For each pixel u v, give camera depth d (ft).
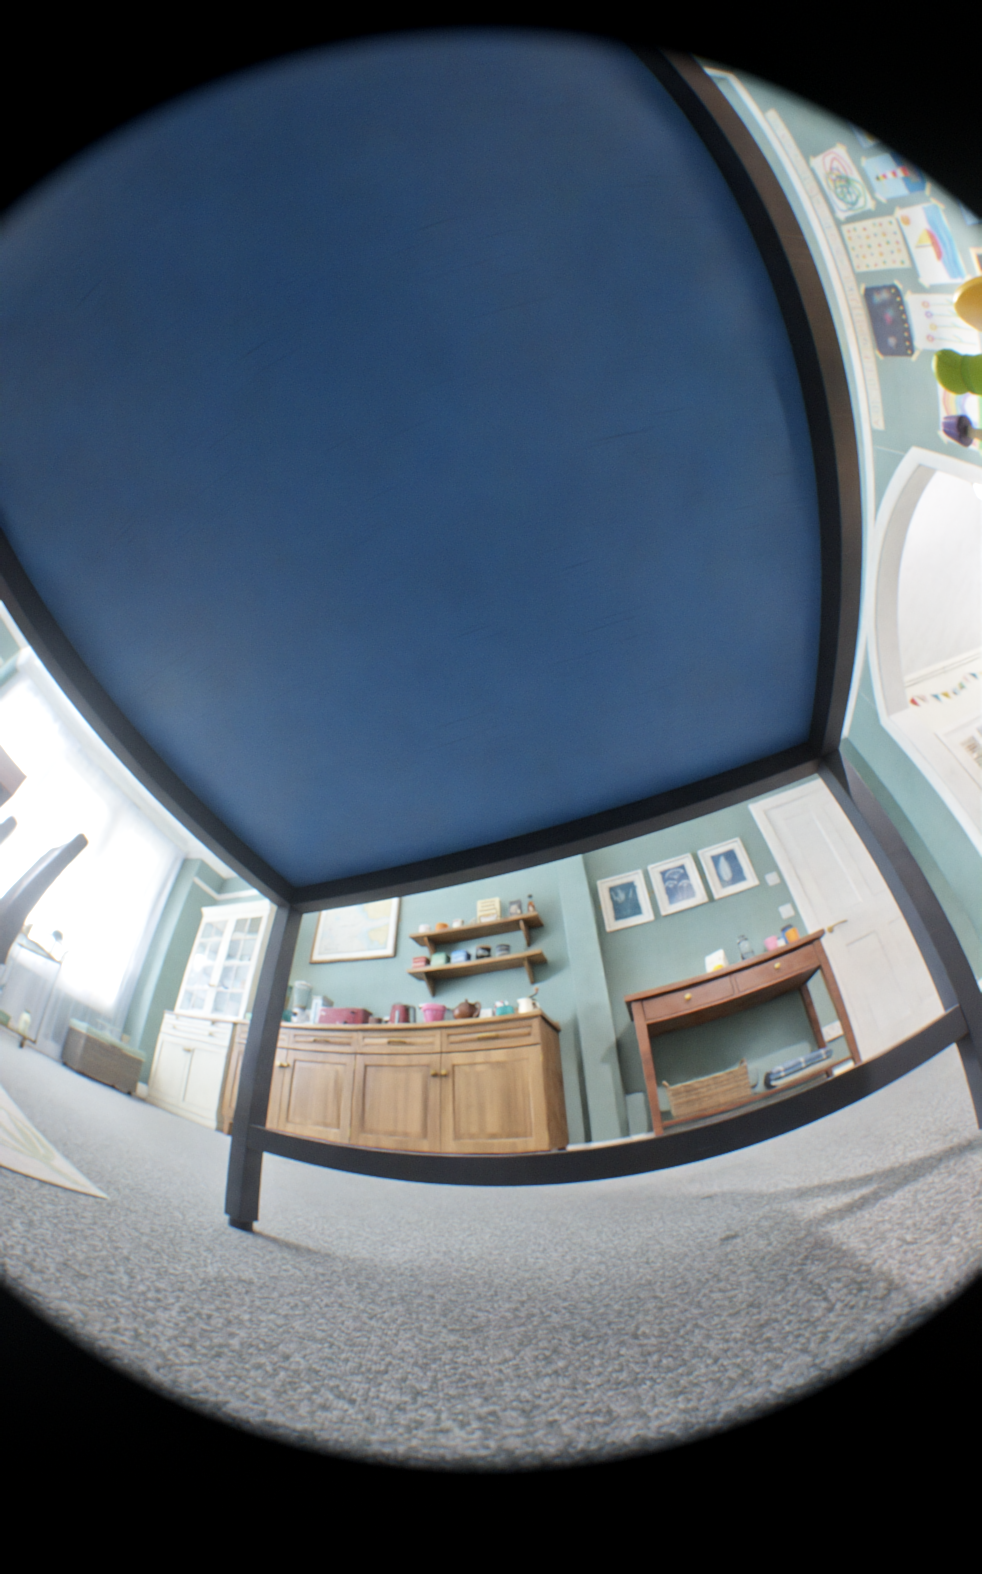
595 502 1.419
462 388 1.142
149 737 2.038
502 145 0.436
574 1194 2.885
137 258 0.506
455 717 2.038
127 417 0.990
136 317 0.706
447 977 9.145
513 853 2.522
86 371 0.781
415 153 0.452
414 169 0.510
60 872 2.953
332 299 0.871
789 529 1.420
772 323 0.848
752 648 1.810
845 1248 0.377
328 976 10.140
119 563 1.394
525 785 2.336
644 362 1.053
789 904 7.383
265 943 10.318
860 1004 5.207
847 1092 0.917
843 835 7.844
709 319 0.897
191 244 0.556
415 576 1.598
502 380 1.125
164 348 0.846
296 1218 1.591
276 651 1.770
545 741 2.146
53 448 0.951
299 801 2.380
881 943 5.764
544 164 0.500
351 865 2.784
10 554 1.169
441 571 1.590
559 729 2.100
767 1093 4.059
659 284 0.832
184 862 13.700
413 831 2.559
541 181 0.561
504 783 2.322
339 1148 1.465
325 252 0.731
